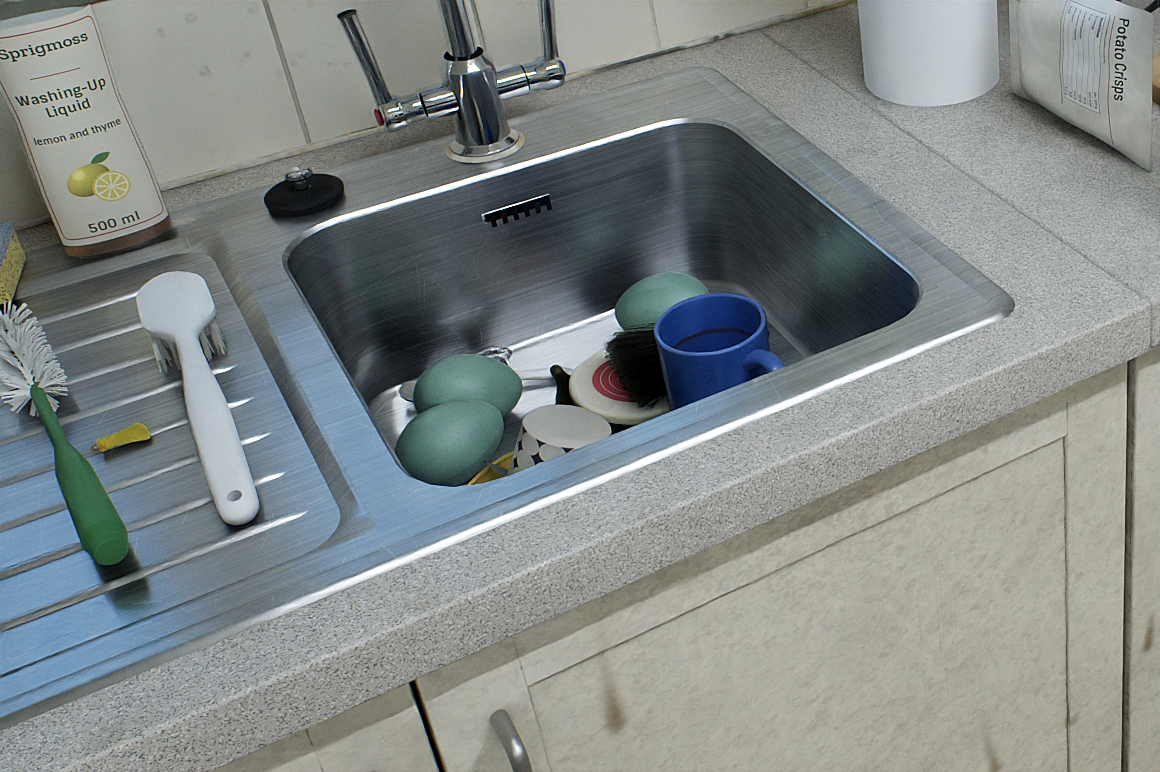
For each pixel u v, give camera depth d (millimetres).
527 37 1321
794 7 1461
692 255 1336
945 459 1013
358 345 1192
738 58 1388
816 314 1227
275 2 1192
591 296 1298
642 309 1238
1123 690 1267
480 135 1222
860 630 1042
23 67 1028
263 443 936
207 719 757
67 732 744
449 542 848
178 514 883
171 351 1021
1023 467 1067
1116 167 1198
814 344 1246
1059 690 1208
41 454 933
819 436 921
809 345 1255
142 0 1139
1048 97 1237
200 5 1163
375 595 817
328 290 1161
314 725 819
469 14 1283
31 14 1057
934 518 1036
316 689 786
